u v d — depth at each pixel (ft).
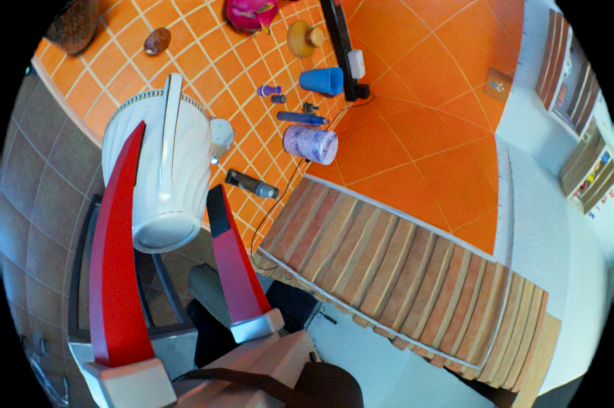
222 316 3.863
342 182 1.653
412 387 2.932
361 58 1.474
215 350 3.668
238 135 1.104
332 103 1.812
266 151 1.359
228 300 0.309
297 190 1.823
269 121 1.267
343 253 1.406
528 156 1.015
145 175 0.194
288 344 0.246
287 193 1.763
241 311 0.299
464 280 0.991
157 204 0.208
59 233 0.987
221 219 0.348
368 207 1.498
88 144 1.329
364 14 1.208
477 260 0.997
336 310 4.546
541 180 0.853
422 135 1.592
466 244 1.051
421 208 1.308
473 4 0.431
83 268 1.558
